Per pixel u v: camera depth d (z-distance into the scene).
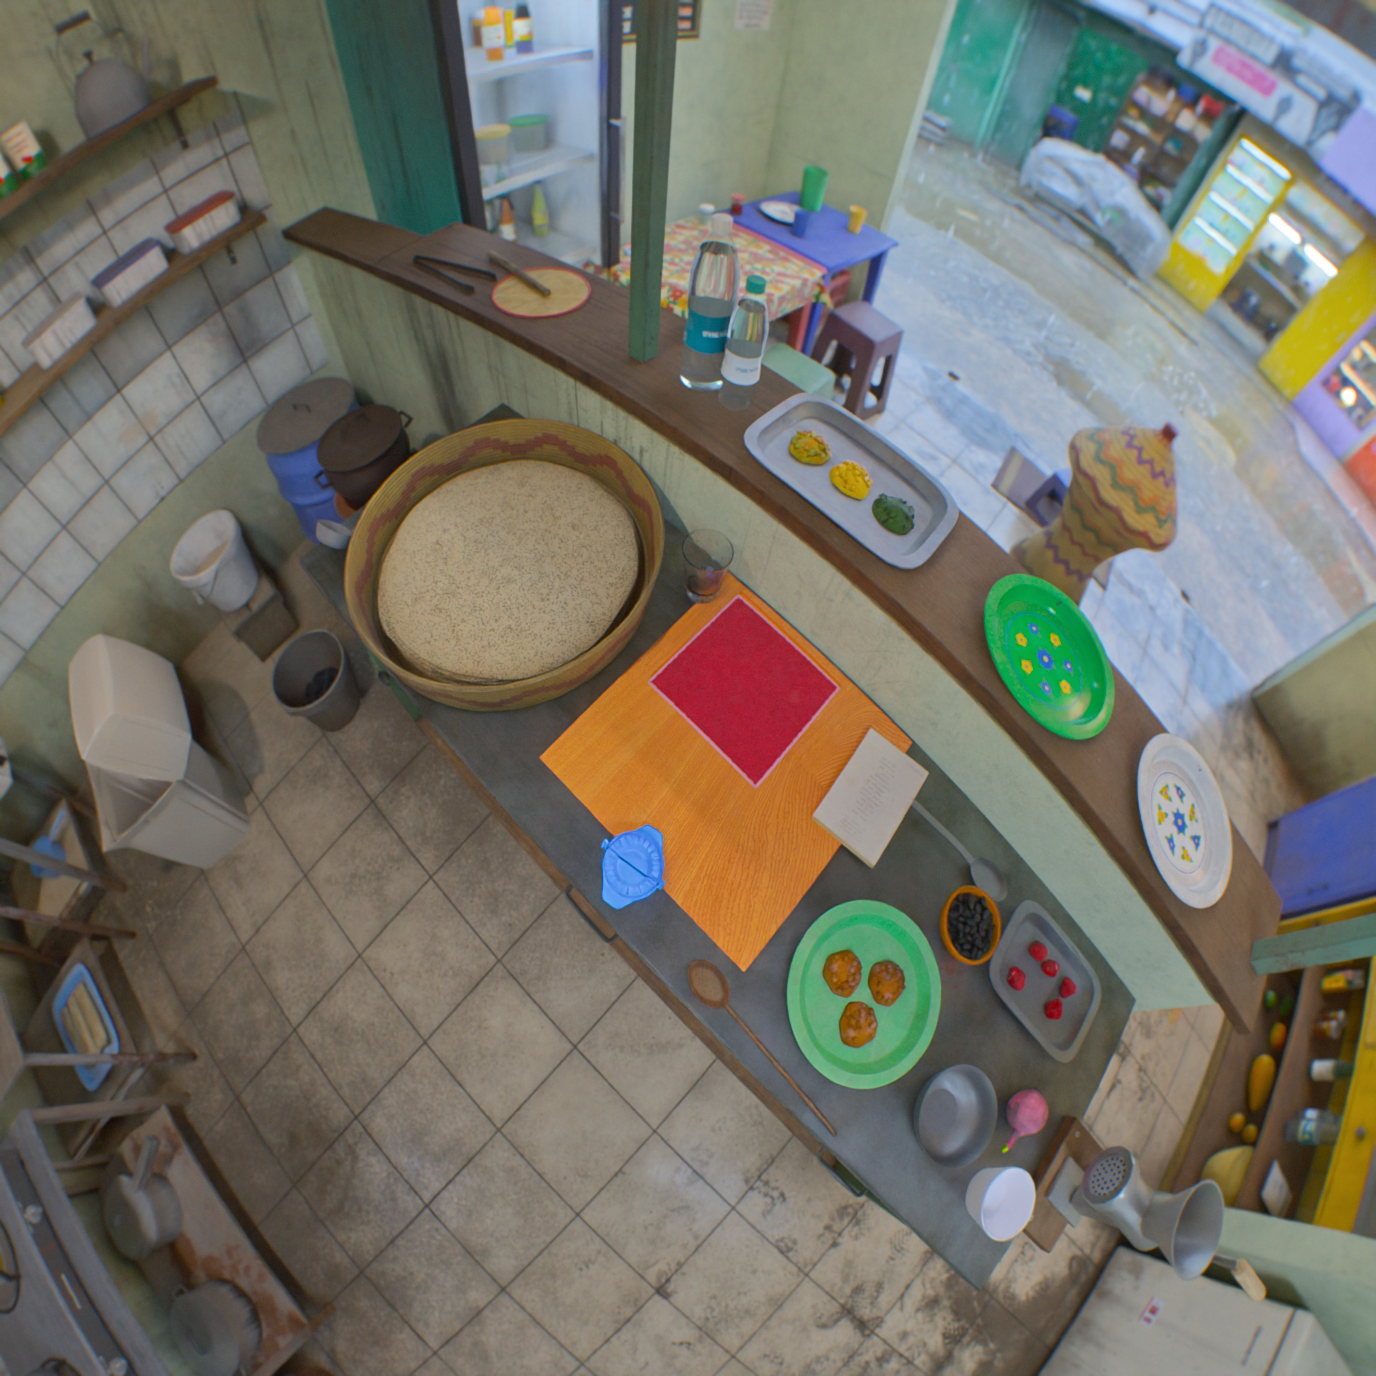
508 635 0.950
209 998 1.582
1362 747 1.555
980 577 0.756
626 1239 1.447
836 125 1.810
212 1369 0.983
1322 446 3.441
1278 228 3.251
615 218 1.415
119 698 1.045
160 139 0.678
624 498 1.074
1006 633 0.725
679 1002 1.550
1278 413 3.443
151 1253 1.081
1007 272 3.259
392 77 0.812
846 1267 1.421
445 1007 1.619
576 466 1.097
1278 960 0.540
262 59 0.693
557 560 0.996
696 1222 1.465
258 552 1.934
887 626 0.841
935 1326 1.349
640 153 0.539
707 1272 1.421
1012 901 0.884
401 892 1.710
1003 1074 0.801
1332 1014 1.153
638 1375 1.320
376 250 1.029
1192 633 2.165
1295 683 1.796
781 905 0.874
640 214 0.624
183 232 0.826
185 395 1.270
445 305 0.960
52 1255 0.691
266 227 1.084
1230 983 0.587
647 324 0.796
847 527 0.734
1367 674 1.394
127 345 1.007
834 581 0.866
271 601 1.779
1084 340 3.031
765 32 1.465
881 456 0.811
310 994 1.608
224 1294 1.120
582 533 1.015
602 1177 1.498
